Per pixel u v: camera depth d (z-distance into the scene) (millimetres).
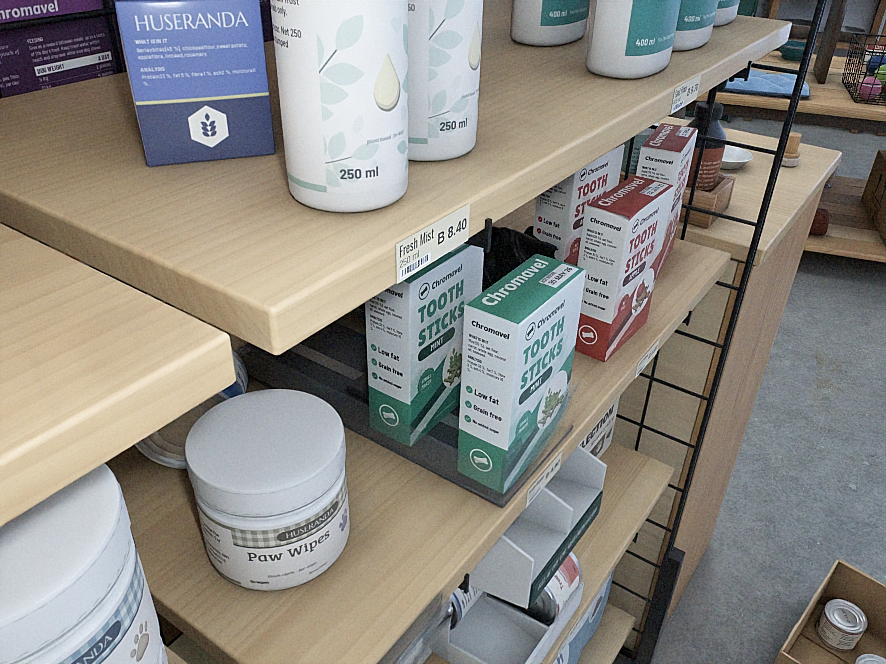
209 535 419
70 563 237
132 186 316
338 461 414
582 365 633
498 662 736
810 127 4137
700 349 949
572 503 700
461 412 484
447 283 497
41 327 223
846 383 2103
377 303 484
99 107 409
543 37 560
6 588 228
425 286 475
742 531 1628
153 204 301
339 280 259
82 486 265
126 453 526
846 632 1349
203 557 451
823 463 1820
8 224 321
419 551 460
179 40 312
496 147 371
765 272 952
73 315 229
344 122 275
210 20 313
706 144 862
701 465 1067
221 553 419
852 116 2313
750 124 4153
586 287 614
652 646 1184
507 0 745
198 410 492
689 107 2481
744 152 1079
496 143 376
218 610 420
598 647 1126
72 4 514
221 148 342
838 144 3899
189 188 316
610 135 418
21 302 235
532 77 490
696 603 1467
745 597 1482
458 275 505
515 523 686
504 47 564
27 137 365
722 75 560
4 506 180
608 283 599
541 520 676
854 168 3597
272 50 534
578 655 1061
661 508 1104
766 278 977
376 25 261
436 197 315
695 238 888
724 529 1631
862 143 3924
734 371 1022
